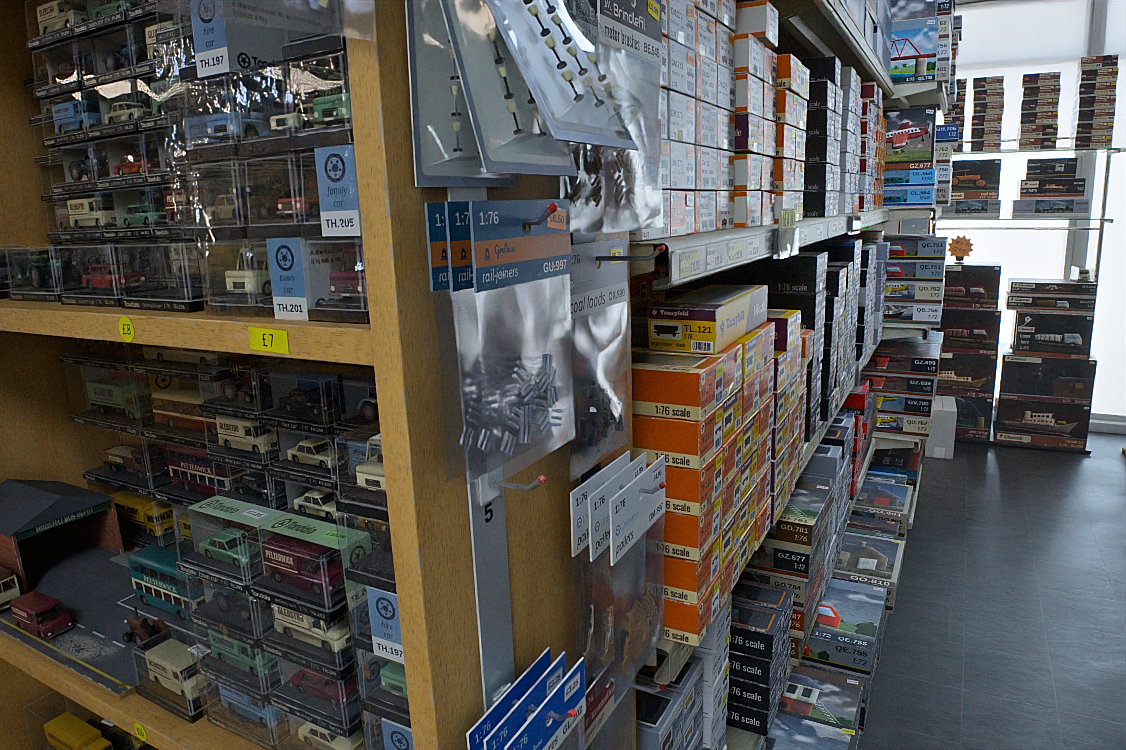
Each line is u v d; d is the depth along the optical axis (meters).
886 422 2.501
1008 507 3.003
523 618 0.483
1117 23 3.509
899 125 2.286
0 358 0.864
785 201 1.026
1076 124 3.401
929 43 2.187
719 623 0.875
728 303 0.738
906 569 2.539
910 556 2.631
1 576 0.745
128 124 0.628
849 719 1.319
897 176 2.323
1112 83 3.285
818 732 1.228
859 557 1.835
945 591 2.383
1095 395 3.956
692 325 0.715
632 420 0.681
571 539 0.512
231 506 0.562
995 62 3.800
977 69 3.847
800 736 1.221
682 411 0.655
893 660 2.036
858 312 1.876
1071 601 2.278
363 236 0.352
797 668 1.475
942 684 1.920
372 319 0.361
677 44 0.679
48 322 0.519
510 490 0.456
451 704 0.416
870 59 1.666
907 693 1.893
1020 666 1.974
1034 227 3.784
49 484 0.886
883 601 1.627
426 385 0.376
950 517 2.936
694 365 0.668
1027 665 1.976
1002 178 3.953
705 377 0.654
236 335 0.419
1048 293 3.574
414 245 0.359
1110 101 3.304
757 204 0.930
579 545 0.521
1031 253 3.963
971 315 3.698
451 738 0.419
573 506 0.508
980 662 2.003
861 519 2.075
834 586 1.702
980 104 3.562
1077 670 1.939
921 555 2.634
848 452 1.670
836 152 1.406
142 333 0.464
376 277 0.354
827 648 1.498
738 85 0.859
